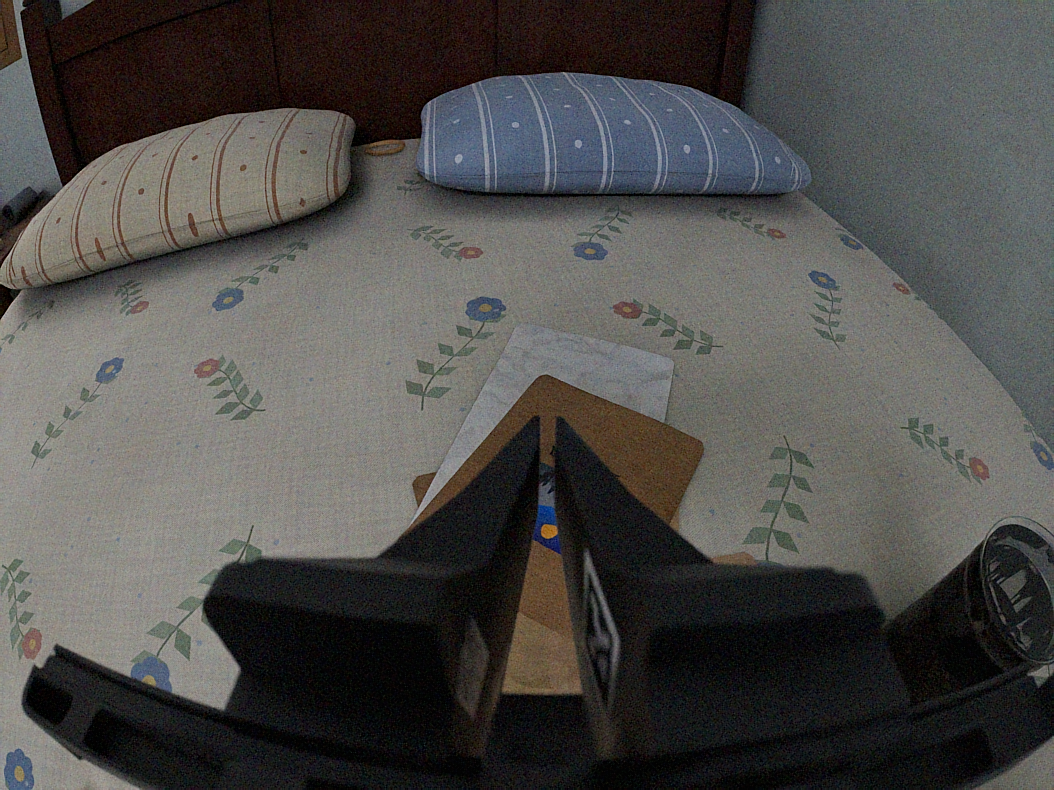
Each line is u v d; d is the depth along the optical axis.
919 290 0.672
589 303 0.529
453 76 0.902
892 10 0.544
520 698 0.055
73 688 0.052
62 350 0.471
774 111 0.930
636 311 0.523
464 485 0.365
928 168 0.595
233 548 0.326
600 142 0.628
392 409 0.419
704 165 0.650
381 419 0.411
